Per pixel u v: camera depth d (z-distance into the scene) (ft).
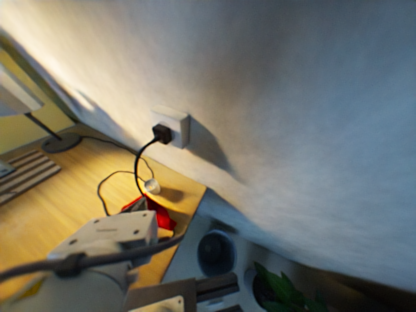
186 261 2.442
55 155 1.213
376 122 0.328
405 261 0.772
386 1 0.191
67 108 1.567
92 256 0.219
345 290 2.423
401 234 0.601
